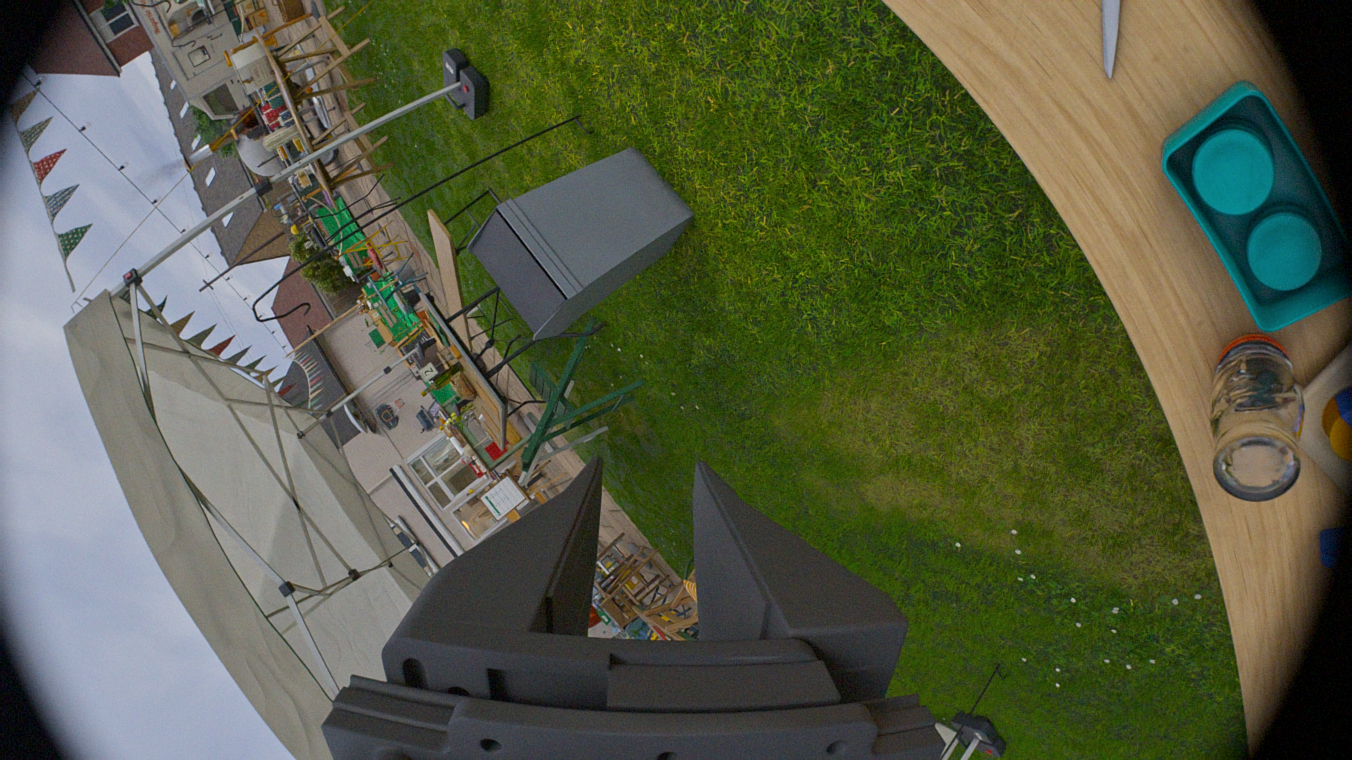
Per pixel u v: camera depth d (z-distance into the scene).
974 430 1.229
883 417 1.502
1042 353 0.943
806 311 1.502
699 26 1.114
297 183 7.173
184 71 6.834
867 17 0.805
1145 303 0.292
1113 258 0.298
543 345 3.951
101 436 1.235
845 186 1.121
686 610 6.312
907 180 0.982
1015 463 1.165
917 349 1.244
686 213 1.604
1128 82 0.220
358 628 3.215
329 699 1.320
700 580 0.121
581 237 1.451
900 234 1.083
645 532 5.365
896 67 0.834
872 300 1.272
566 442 5.634
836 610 0.069
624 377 3.009
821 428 1.781
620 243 1.488
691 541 4.085
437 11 1.997
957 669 2.002
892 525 1.779
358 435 11.898
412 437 12.379
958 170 0.873
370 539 4.058
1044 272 0.844
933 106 0.830
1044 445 1.058
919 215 1.012
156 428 1.339
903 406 1.405
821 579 0.078
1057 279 0.827
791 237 1.364
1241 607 0.295
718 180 1.440
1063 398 0.944
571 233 1.444
